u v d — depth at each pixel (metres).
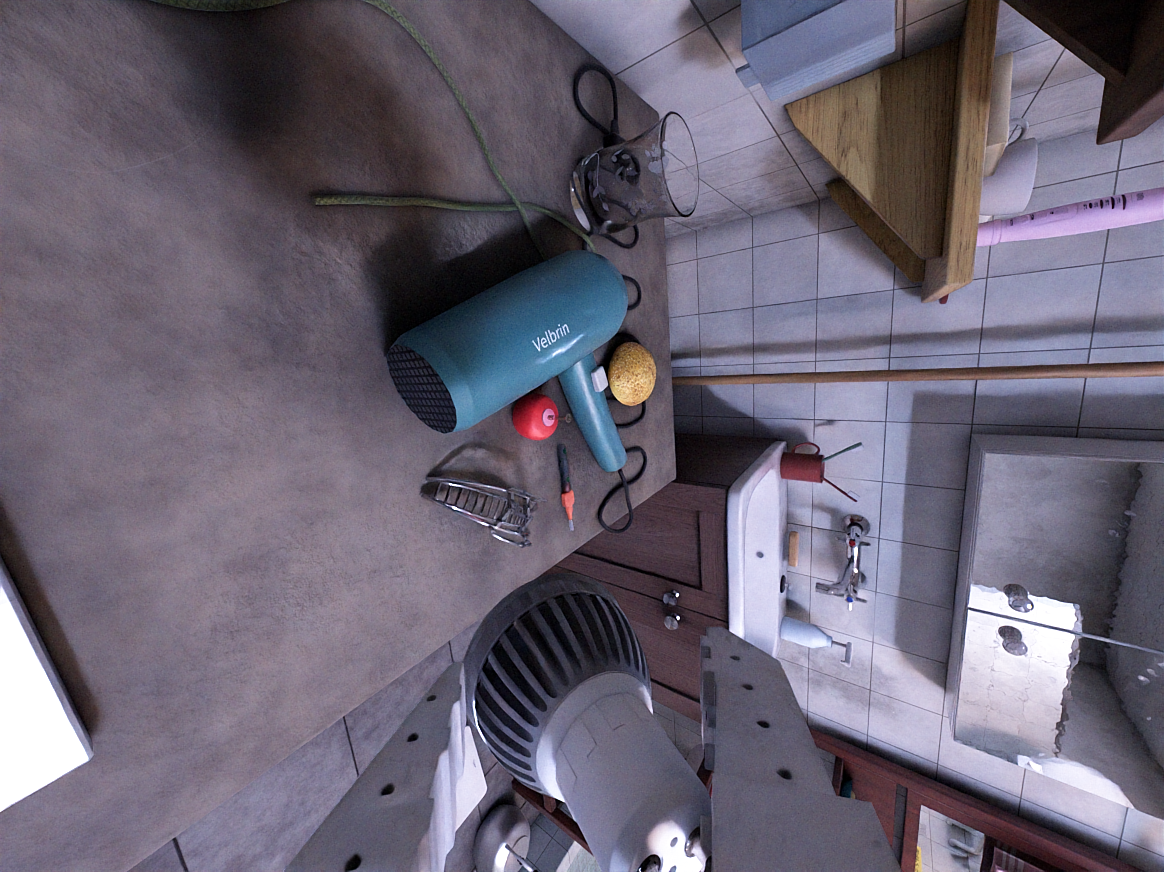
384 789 0.061
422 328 0.233
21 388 0.150
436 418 0.251
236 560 0.203
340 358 0.236
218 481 0.196
